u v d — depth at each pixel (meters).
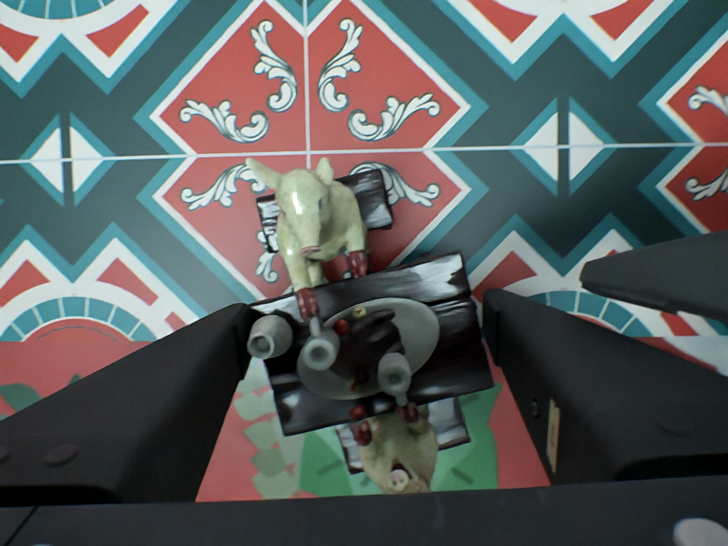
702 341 0.188
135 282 0.193
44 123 0.191
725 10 0.177
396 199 0.186
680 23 0.178
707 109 0.179
